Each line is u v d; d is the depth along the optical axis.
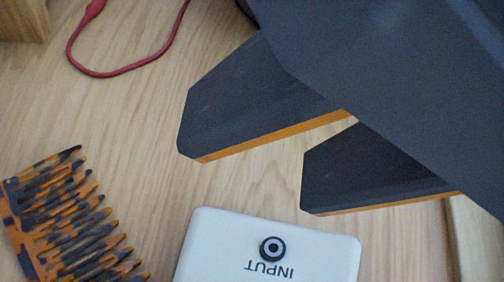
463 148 0.069
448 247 0.255
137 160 0.279
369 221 0.263
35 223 0.252
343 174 0.132
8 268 0.240
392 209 0.267
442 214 0.266
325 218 0.264
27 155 0.278
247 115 0.098
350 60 0.056
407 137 0.069
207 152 0.116
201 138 0.112
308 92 0.085
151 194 0.268
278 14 0.057
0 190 0.253
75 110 0.297
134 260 0.241
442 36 0.050
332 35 0.054
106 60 0.319
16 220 0.249
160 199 0.267
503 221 0.092
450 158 0.072
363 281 0.245
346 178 0.130
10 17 0.305
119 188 0.269
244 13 0.333
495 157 0.070
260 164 0.281
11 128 0.288
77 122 0.292
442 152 0.071
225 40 0.330
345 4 0.051
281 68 0.095
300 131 0.096
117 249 0.250
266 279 0.215
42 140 0.284
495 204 0.085
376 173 0.122
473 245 0.245
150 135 0.289
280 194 0.271
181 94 0.305
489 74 0.054
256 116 0.096
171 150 0.284
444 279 0.245
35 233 0.248
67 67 0.315
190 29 0.335
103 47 0.325
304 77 0.060
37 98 0.301
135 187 0.270
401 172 0.116
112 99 0.302
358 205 0.129
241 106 0.101
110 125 0.291
